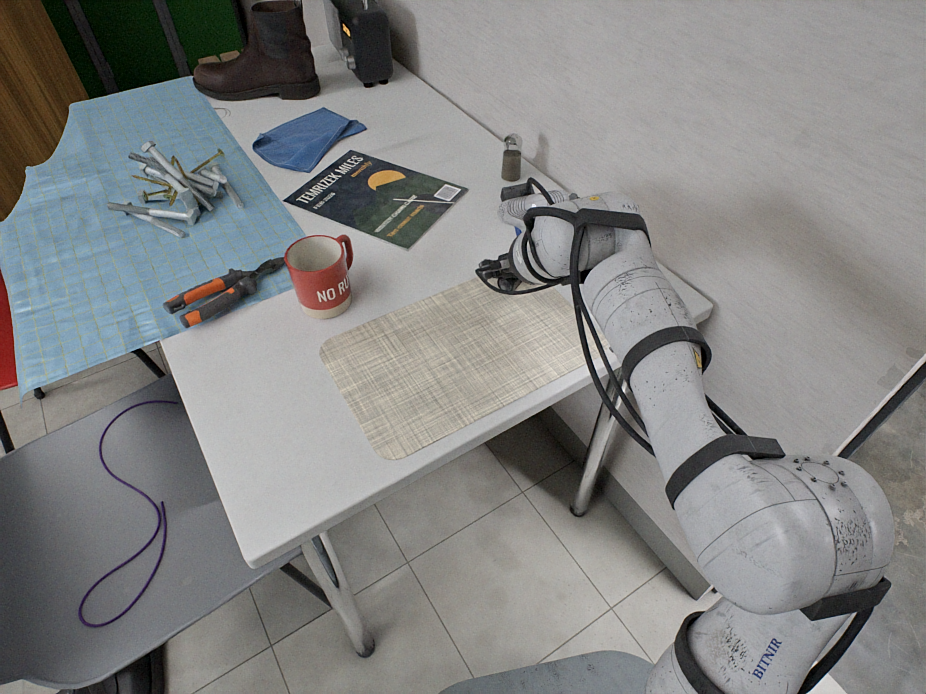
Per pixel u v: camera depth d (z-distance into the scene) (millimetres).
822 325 742
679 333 439
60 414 1619
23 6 1538
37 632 807
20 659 758
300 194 1047
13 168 1703
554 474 1493
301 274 779
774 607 336
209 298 876
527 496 1453
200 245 959
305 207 1021
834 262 694
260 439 714
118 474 994
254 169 1108
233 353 806
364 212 1011
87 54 2309
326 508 654
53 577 877
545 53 976
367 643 1159
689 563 1247
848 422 768
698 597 1273
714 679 425
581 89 939
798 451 861
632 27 804
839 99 615
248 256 940
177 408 1067
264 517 648
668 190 869
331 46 1484
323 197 1040
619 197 551
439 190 1054
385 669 1199
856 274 677
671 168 847
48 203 1047
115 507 959
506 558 1351
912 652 1218
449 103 1282
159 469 1001
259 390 764
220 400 753
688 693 433
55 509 951
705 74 738
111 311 856
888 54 561
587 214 524
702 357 475
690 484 385
